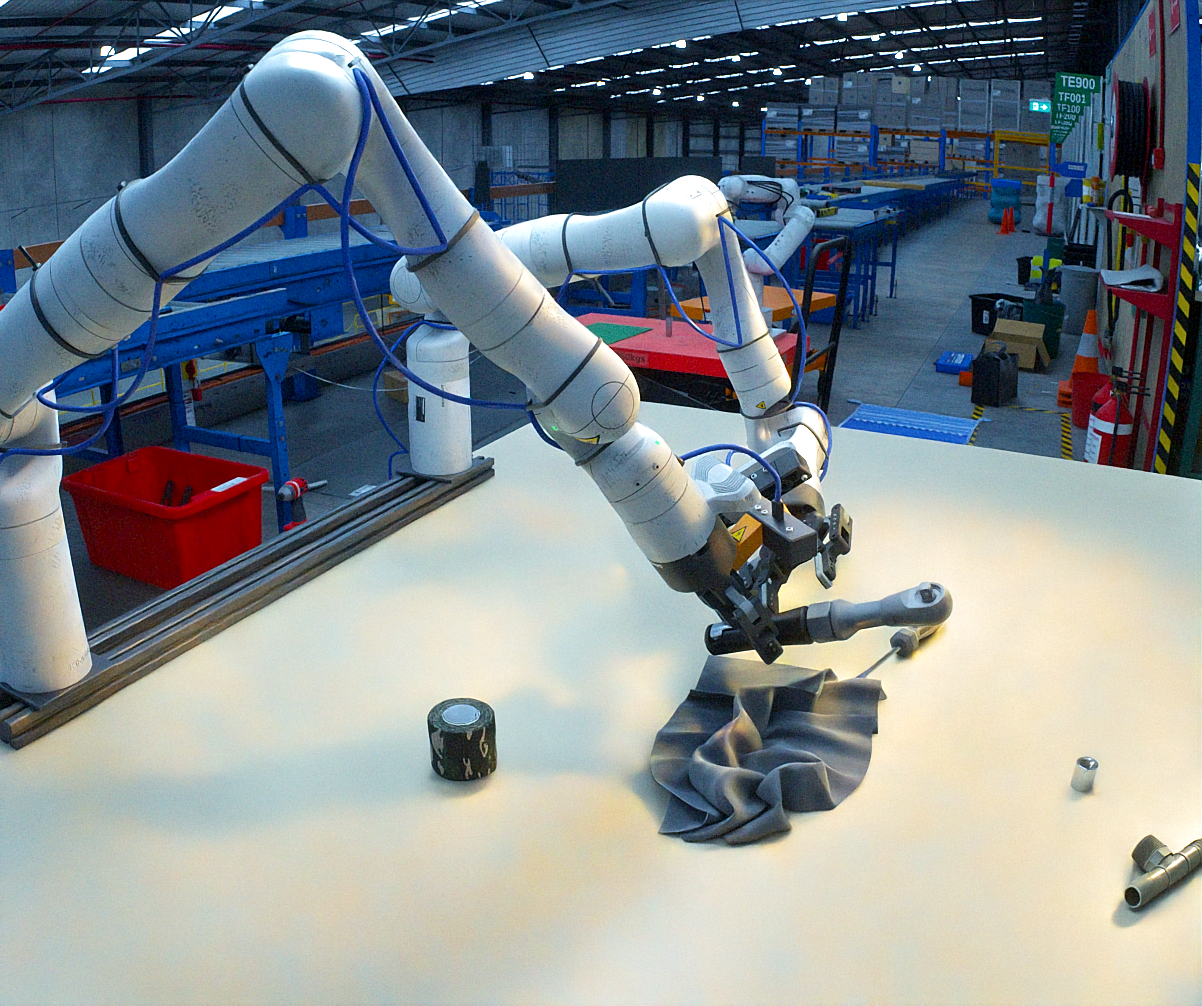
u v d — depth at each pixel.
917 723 0.896
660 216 1.120
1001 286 9.510
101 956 0.590
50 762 0.806
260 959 0.609
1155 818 0.725
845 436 1.792
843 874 0.701
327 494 3.661
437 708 0.839
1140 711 0.888
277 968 0.603
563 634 1.075
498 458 1.660
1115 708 0.897
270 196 0.632
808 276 2.799
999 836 0.729
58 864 0.677
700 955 0.627
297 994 0.581
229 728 0.883
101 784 0.784
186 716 0.898
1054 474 1.590
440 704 0.845
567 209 7.121
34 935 0.597
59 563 0.848
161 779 0.799
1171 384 3.140
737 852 0.731
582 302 7.895
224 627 1.066
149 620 1.032
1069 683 0.950
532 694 0.957
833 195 9.925
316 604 1.136
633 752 0.863
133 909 0.642
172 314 2.651
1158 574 1.196
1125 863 0.677
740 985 0.598
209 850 0.716
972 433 4.457
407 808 0.782
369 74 0.644
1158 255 3.592
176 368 3.286
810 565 1.248
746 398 1.225
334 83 0.589
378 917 0.659
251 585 1.111
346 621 1.097
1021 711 0.906
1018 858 0.701
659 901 0.680
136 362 2.583
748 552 0.914
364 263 4.223
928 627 1.040
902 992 0.581
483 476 1.542
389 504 1.366
